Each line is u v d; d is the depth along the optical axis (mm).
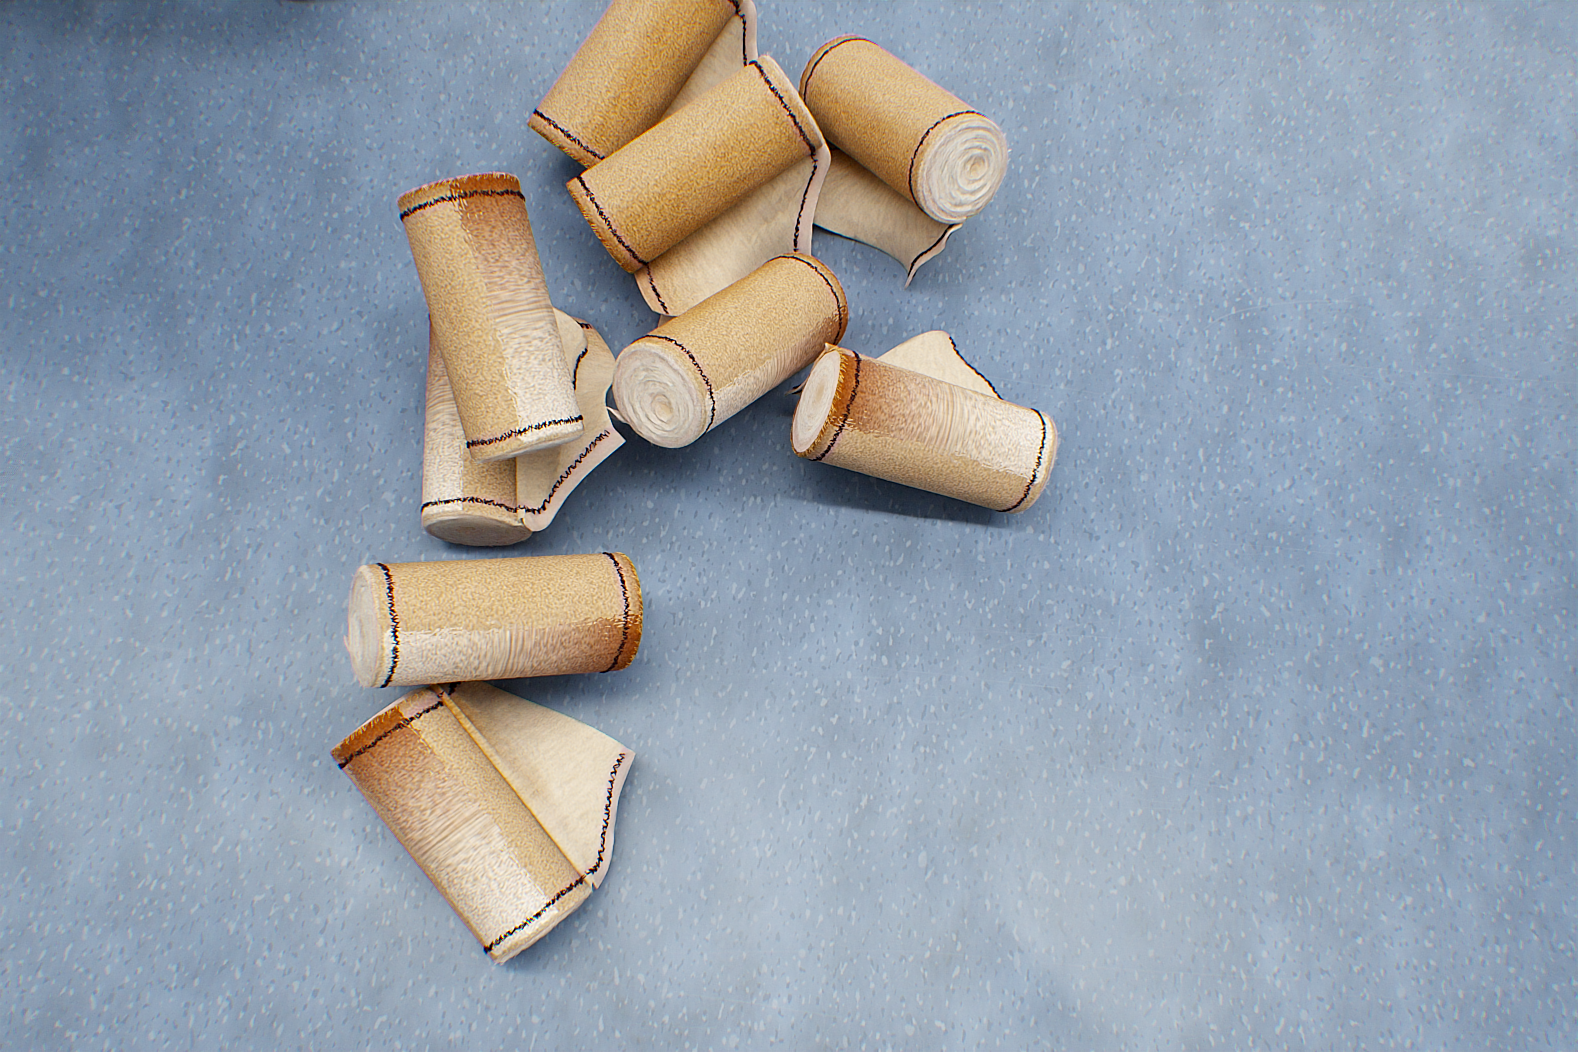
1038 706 609
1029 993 576
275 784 588
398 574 528
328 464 628
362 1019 564
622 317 653
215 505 621
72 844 579
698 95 663
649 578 619
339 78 684
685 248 639
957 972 577
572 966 572
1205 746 607
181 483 624
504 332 533
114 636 603
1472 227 683
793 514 629
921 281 664
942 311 660
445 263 530
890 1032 570
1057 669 614
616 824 589
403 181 669
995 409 594
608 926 577
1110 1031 573
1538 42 715
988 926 583
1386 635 624
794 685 608
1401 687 617
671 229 613
